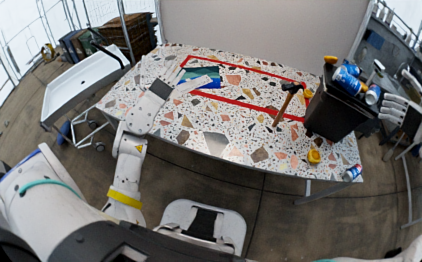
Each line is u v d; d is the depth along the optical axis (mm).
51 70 2437
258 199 1086
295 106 784
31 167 64
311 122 629
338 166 523
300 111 760
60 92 903
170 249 67
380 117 230
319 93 587
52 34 3363
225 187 1166
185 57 1079
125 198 278
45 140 1169
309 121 636
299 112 755
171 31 1167
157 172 1218
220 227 616
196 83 876
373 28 918
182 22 1081
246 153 594
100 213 80
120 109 719
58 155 1099
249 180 1210
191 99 790
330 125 567
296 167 543
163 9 1030
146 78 901
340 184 576
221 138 640
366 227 623
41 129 1264
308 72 1038
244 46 1084
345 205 904
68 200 59
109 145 1338
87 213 62
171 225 333
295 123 703
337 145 603
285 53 1007
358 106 414
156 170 1230
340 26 692
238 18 941
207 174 1243
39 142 1112
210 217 634
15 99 1579
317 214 917
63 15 2515
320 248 663
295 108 774
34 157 82
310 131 669
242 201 1079
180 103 768
